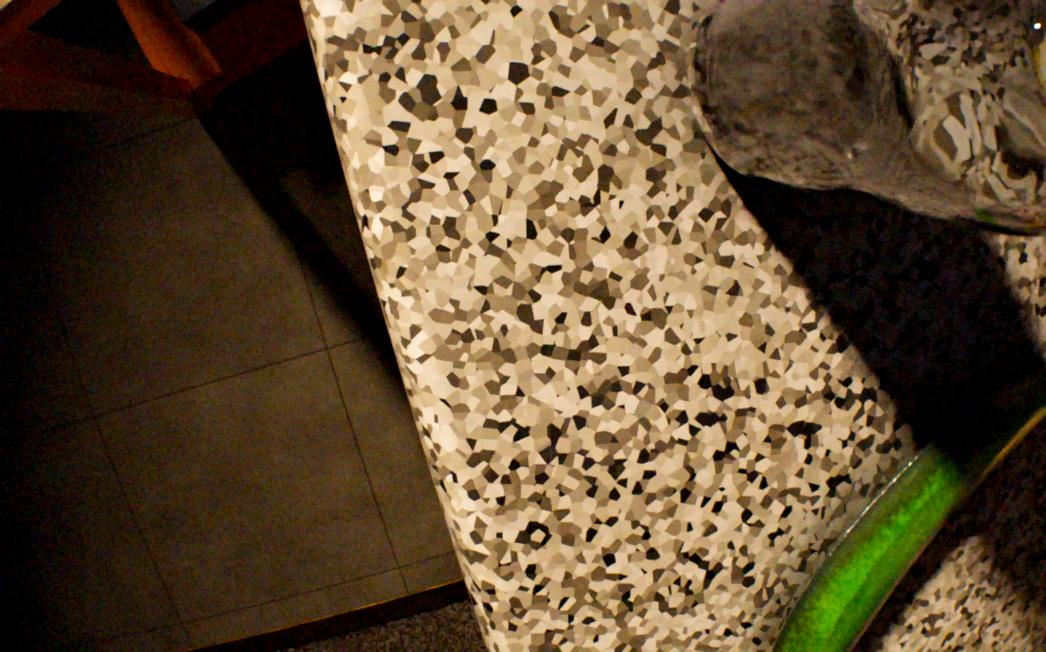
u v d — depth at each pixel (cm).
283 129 99.8
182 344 102.7
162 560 107.8
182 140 97.7
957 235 16.3
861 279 16.1
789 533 17.0
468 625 118.2
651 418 15.8
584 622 16.5
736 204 15.3
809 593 16.4
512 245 14.7
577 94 14.3
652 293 15.3
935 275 16.4
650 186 14.9
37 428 100.9
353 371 107.5
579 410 15.5
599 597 16.4
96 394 101.7
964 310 16.7
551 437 15.5
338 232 103.6
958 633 18.8
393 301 14.7
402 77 13.7
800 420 16.4
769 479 16.6
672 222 15.1
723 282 15.5
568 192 14.6
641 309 15.3
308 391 106.9
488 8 13.7
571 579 16.2
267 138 99.6
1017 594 19.0
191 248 100.6
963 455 16.1
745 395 16.1
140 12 80.0
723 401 16.0
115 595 107.5
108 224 97.9
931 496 16.1
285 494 109.1
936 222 16.1
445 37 13.7
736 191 15.2
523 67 14.1
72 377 100.7
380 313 106.6
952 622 18.6
